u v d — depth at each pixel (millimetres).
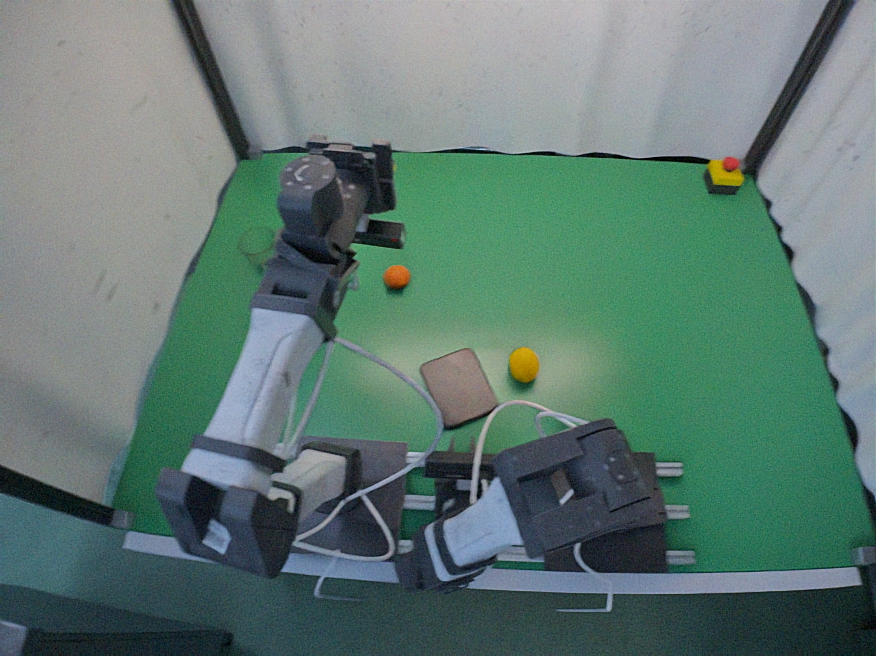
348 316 1003
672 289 1008
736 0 868
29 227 638
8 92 583
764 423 847
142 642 901
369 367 941
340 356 955
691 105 1091
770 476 797
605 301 998
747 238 1074
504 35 985
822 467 797
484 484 635
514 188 1176
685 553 725
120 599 1428
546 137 1208
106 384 828
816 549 727
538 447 423
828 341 921
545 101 1118
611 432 433
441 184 1192
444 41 1010
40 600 1050
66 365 729
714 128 1139
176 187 1002
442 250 1083
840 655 1249
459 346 957
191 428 887
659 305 988
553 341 955
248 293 1044
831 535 736
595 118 1146
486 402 882
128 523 782
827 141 903
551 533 385
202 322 1010
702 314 973
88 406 771
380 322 992
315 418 891
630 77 1045
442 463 659
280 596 1435
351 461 683
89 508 733
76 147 725
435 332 975
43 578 1456
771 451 819
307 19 982
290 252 492
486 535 452
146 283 939
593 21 935
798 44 912
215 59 1068
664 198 1146
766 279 1013
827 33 850
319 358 955
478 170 1214
